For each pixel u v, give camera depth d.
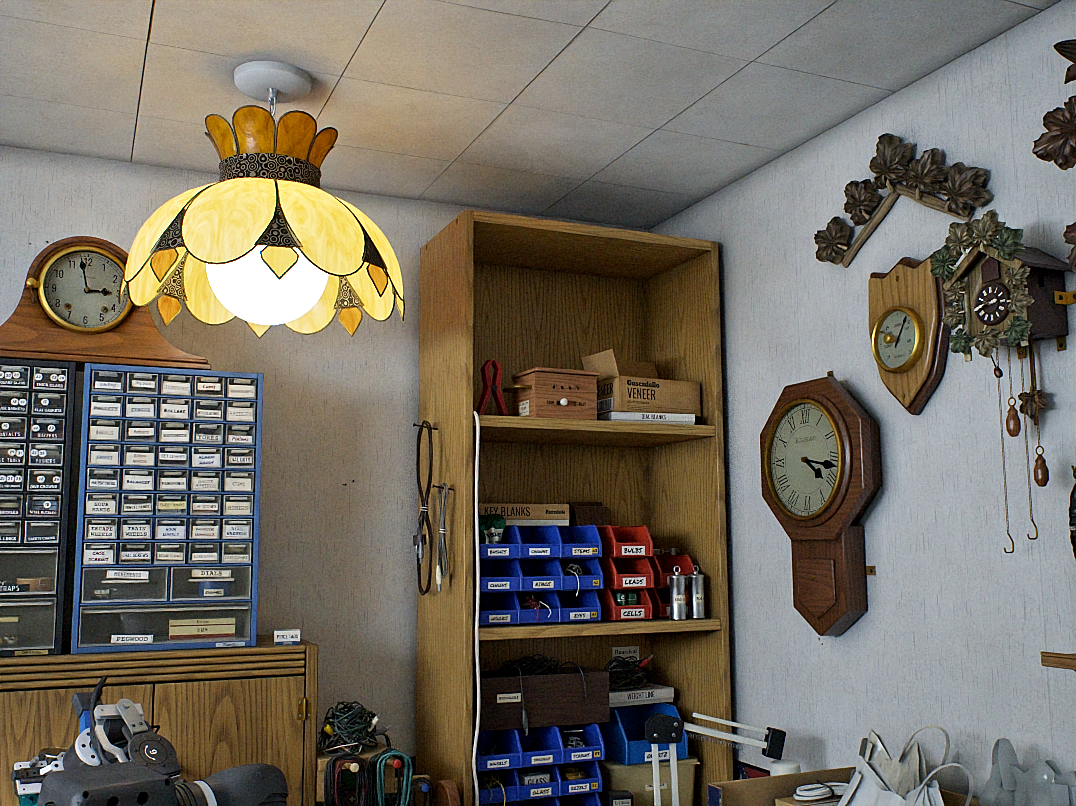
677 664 2.334
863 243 1.889
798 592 1.928
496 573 2.156
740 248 2.247
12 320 1.794
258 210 1.520
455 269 2.097
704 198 2.388
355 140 2.025
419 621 2.211
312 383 2.236
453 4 1.505
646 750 2.140
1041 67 1.549
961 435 1.658
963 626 1.637
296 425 2.212
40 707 1.695
